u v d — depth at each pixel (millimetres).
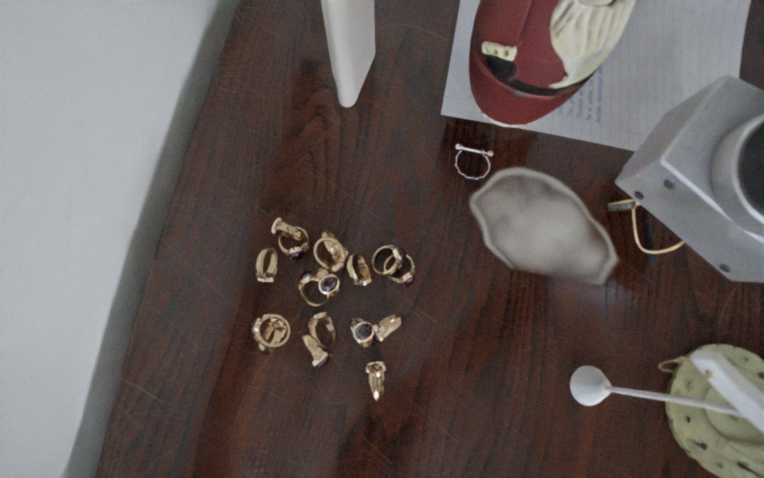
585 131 319
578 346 283
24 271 213
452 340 285
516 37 220
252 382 279
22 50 191
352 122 322
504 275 294
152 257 339
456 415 274
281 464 268
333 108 325
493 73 251
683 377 272
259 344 266
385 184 311
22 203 205
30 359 227
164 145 327
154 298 293
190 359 283
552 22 203
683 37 339
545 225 302
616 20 201
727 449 261
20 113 195
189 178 313
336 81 300
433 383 278
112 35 244
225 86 330
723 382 147
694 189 197
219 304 291
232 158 316
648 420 271
